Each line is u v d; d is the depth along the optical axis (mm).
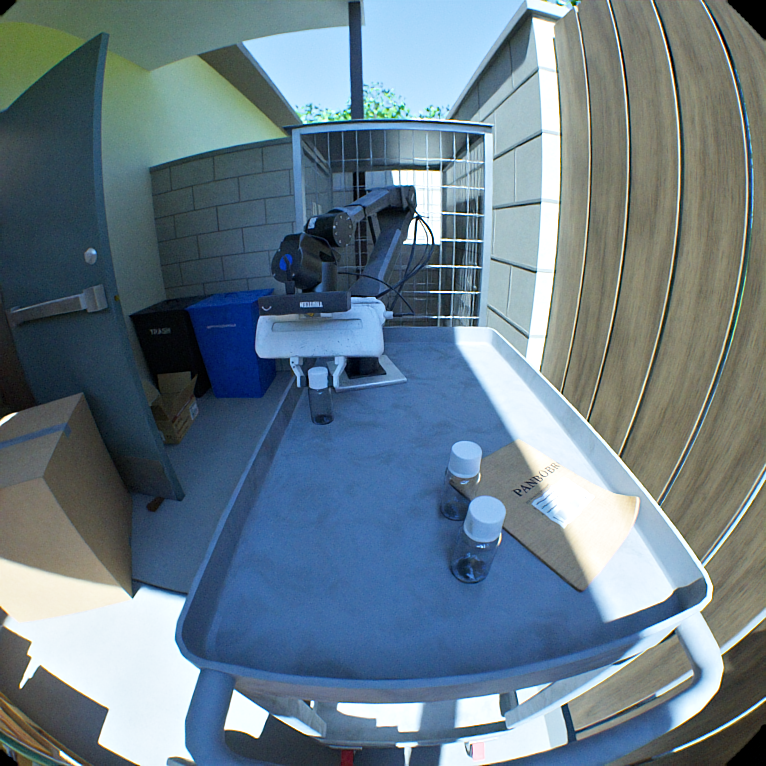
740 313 271
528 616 226
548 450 438
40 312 899
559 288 805
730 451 291
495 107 918
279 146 1964
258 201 2143
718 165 244
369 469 424
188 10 1003
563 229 742
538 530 308
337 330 484
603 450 368
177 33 1210
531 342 931
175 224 2192
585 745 95
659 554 240
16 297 951
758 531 215
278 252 438
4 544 551
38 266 884
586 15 353
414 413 548
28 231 817
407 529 332
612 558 261
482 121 1078
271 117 4386
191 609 201
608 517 304
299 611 245
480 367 715
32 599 630
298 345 491
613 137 461
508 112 829
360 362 653
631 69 328
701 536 320
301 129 947
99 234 830
